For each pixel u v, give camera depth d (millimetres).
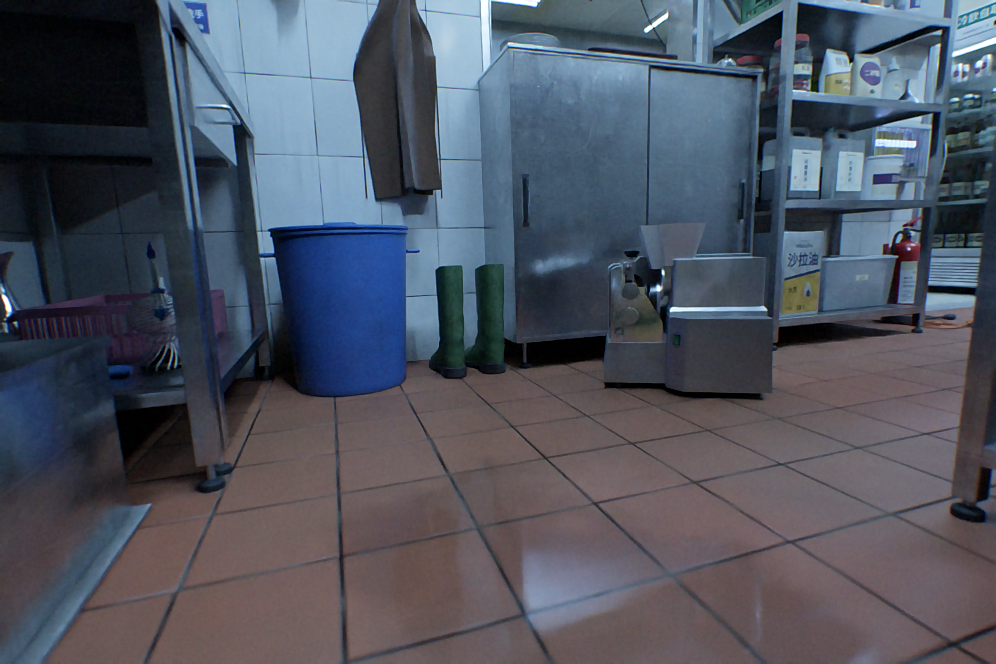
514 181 1645
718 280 1377
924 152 2573
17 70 835
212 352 950
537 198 1683
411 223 1895
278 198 1738
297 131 1727
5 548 520
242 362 1247
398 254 1553
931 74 2626
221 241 1702
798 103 1949
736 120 1911
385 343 1545
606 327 1840
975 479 735
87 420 709
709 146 1889
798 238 1967
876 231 2672
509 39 1670
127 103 889
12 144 1063
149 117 809
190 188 901
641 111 1759
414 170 1761
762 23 1978
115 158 1247
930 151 2123
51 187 1496
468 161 1929
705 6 2142
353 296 1458
